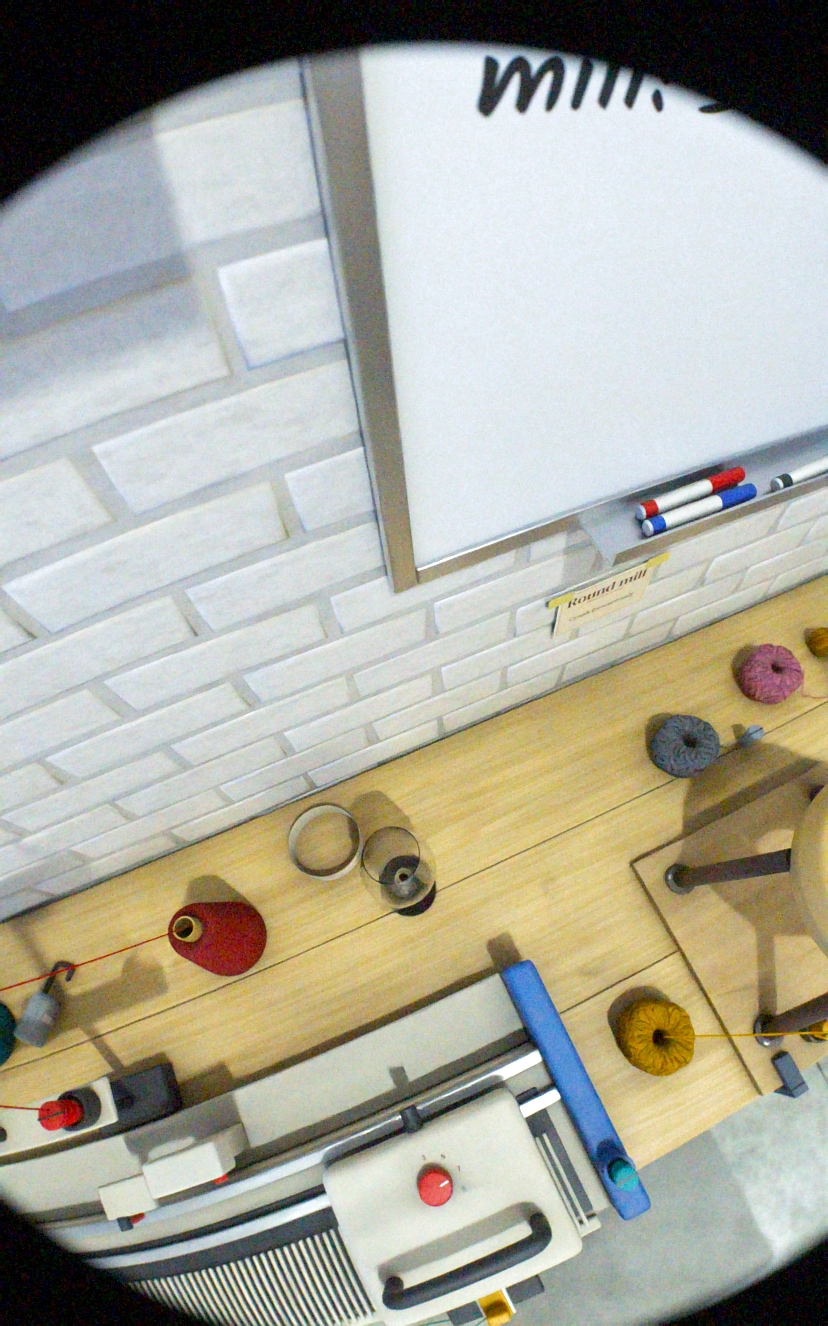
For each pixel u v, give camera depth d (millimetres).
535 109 228
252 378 310
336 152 215
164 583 402
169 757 600
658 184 281
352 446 378
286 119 209
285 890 765
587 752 838
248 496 372
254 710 594
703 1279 1034
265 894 763
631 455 477
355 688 643
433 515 441
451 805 809
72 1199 568
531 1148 521
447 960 718
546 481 461
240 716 593
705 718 855
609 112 237
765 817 768
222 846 795
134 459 317
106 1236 521
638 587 703
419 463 392
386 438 358
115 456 310
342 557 460
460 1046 647
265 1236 528
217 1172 490
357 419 361
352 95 196
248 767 687
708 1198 1124
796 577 938
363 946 729
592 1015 682
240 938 669
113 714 500
